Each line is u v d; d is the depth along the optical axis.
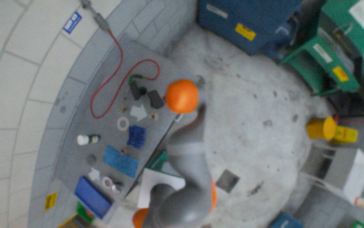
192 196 0.373
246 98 1.789
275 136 1.738
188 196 0.370
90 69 0.796
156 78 0.938
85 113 0.954
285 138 1.726
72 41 0.540
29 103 0.454
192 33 1.880
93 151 0.933
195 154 0.398
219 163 1.760
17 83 0.347
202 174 0.411
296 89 1.754
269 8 0.901
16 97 0.366
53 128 0.705
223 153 1.765
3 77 0.273
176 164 0.400
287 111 1.746
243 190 1.718
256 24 1.213
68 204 1.275
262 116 1.764
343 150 1.027
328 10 0.825
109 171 0.918
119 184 0.883
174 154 0.405
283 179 1.689
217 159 1.764
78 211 1.501
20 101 0.395
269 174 1.709
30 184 0.595
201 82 1.831
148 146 0.915
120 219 1.773
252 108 1.778
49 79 0.524
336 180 0.941
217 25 1.614
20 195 0.509
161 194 0.845
